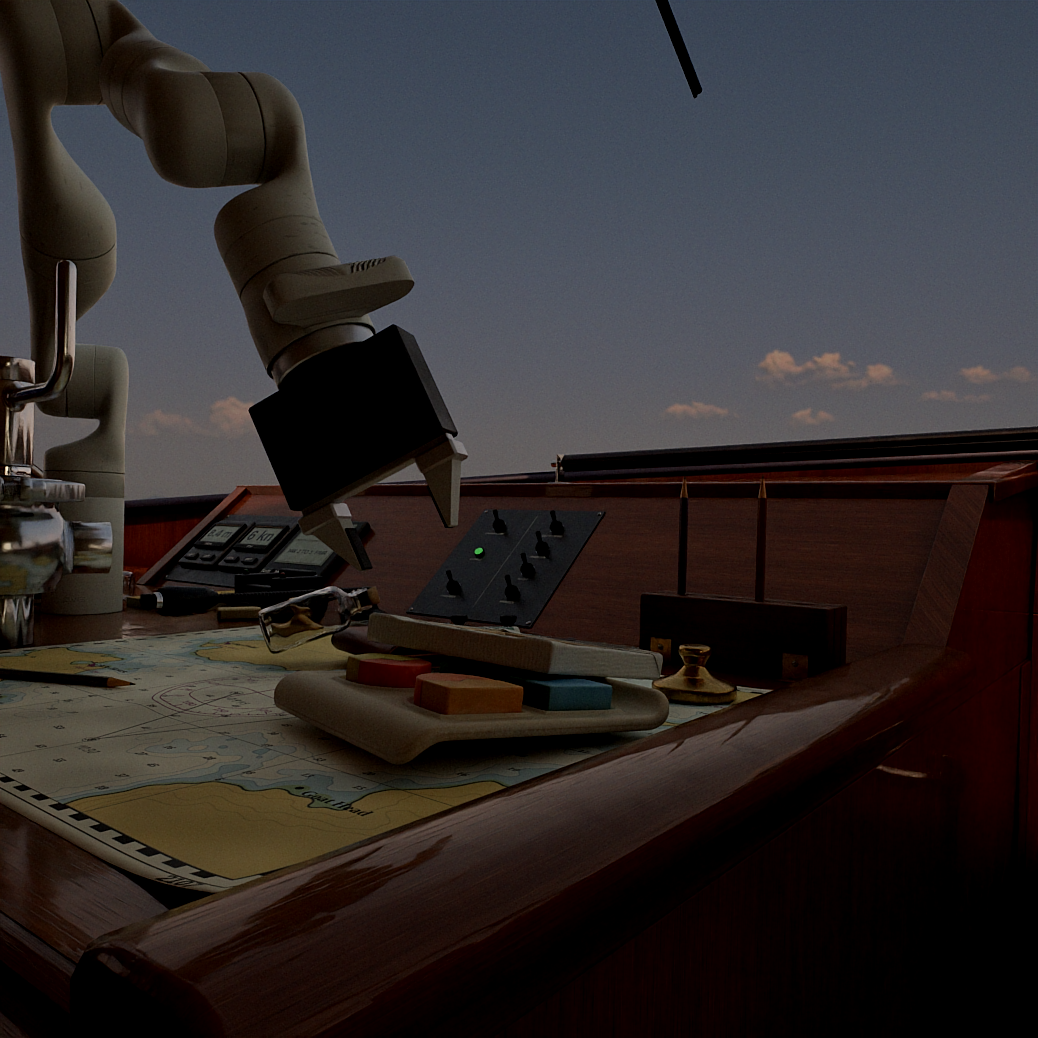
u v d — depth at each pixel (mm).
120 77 626
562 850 275
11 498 781
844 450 1213
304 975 197
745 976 426
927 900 714
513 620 942
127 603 1162
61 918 279
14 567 779
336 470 549
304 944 206
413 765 457
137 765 445
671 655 802
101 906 288
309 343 535
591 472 1569
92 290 942
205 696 602
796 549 928
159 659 757
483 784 428
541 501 1205
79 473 1053
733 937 414
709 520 1025
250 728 526
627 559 1030
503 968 238
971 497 868
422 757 472
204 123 550
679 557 825
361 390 544
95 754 463
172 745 484
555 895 260
